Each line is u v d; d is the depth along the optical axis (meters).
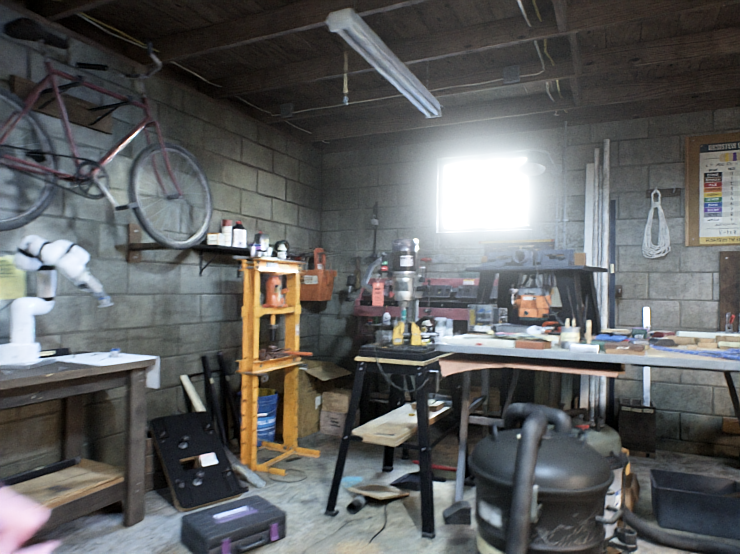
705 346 2.337
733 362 1.886
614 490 2.209
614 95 3.730
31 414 2.590
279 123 4.756
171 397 3.407
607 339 2.388
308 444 3.857
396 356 2.666
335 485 2.670
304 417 4.046
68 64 2.764
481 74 3.531
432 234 4.628
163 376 3.346
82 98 2.832
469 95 4.008
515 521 1.636
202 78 3.549
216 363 3.790
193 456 2.935
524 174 4.078
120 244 3.052
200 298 3.649
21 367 2.217
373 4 2.532
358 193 4.961
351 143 5.075
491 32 2.894
